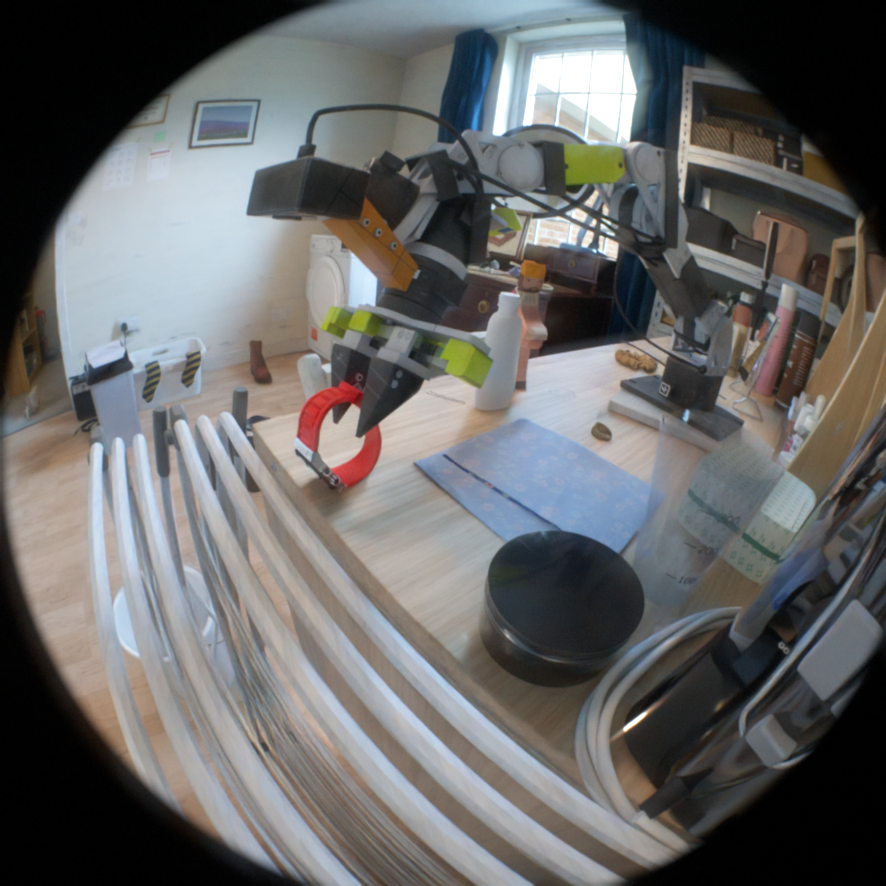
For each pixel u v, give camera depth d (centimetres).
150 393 176.2
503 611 19.6
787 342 75.5
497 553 23.2
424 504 32.8
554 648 17.8
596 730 16.3
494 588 20.9
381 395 29.0
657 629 23.6
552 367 66.7
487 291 143.2
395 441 40.5
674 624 22.9
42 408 167.6
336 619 36.1
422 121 219.3
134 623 14.2
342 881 7.3
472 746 23.7
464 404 49.7
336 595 19.9
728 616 23.3
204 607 46.4
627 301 161.8
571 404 54.2
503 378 47.5
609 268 143.1
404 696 29.6
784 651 12.9
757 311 82.1
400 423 43.8
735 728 8.4
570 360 71.8
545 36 140.8
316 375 52.1
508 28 143.6
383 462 37.1
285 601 105.6
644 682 20.0
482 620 22.1
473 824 32.3
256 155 187.8
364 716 44.6
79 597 80.5
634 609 20.1
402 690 29.4
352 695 44.5
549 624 19.1
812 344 60.9
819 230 92.7
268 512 44.3
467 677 20.7
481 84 168.8
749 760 7.2
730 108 92.8
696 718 15.5
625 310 163.7
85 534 102.4
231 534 20.9
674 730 15.6
